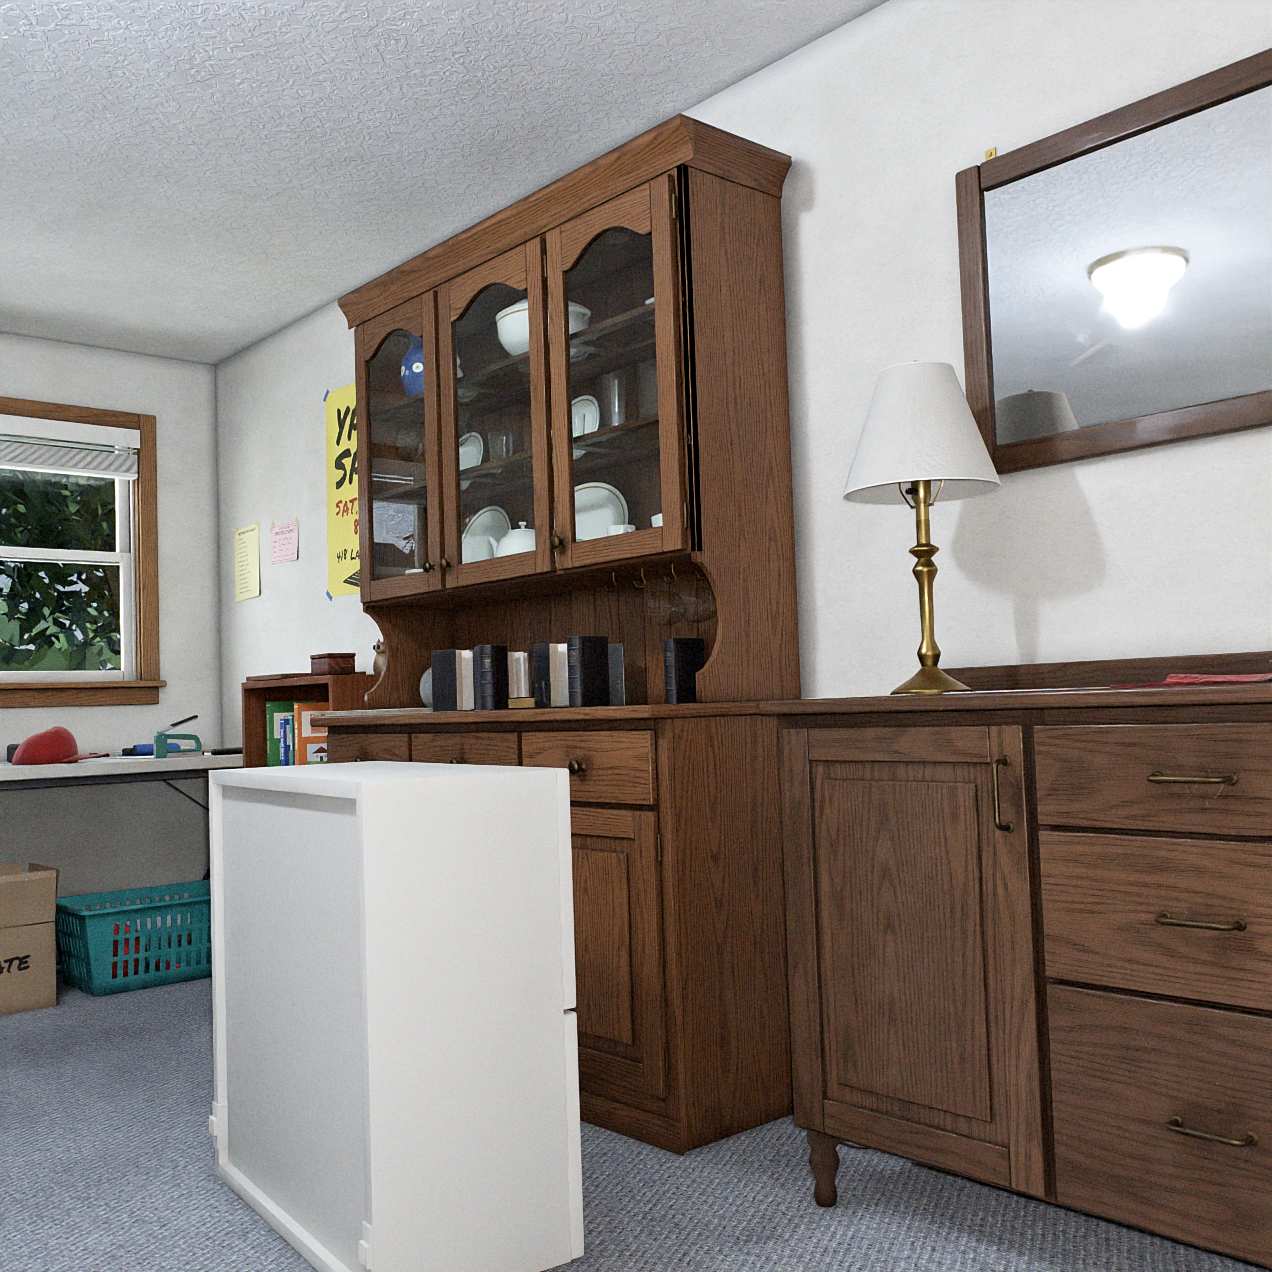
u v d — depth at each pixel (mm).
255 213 3608
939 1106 1937
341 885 1941
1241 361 2064
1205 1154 1629
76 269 4002
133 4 2538
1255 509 2059
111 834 4762
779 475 2753
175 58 2750
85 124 3038
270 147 3195
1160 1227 1673
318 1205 2018
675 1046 2446
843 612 2696
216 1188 2337
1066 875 1779
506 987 1941
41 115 2986
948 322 2504
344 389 4333
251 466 4880
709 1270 1928
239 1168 2348
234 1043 2374
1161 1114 1673
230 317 4532
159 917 4860
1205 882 1632
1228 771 1612
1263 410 2026
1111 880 1728
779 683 2712
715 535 2612
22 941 3853
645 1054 2481
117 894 4410
